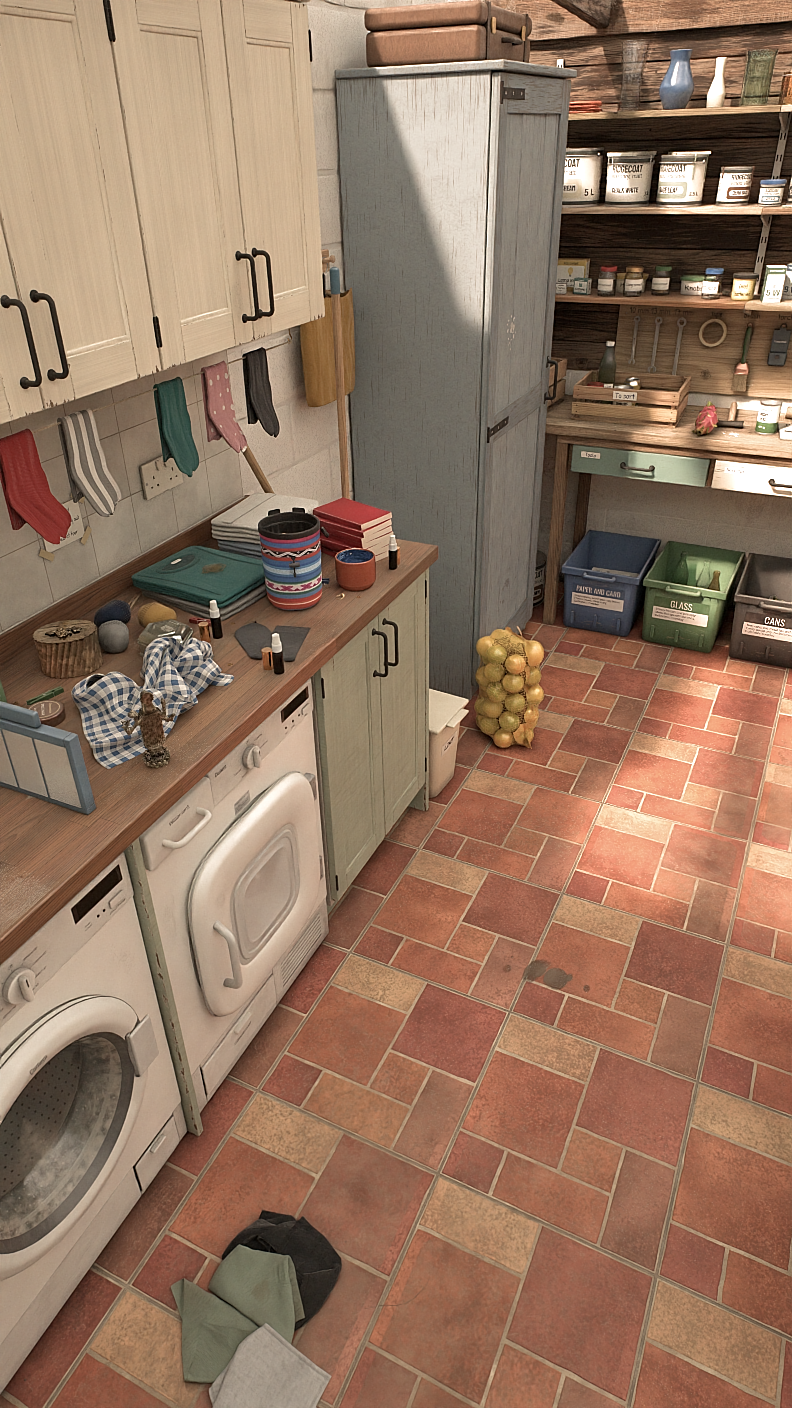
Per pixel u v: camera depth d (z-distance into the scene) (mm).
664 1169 1872
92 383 1569
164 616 1991
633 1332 1623
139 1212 1823
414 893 2566
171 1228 1795
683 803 2881
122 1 1454
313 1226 1791
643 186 3241
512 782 2995
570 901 2526
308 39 1909
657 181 3370
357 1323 1645
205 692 1790
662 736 3202
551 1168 1880
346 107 2583
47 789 1481
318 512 2326
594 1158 1895
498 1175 1870
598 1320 1640
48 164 1400
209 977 1817
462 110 2454
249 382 2069
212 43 1656
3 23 1284
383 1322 1645
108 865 1490
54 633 1833
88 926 1473
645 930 2428
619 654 3710
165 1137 1840
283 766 1976
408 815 2862
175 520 2337
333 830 2247
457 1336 1624
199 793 1670
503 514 3235
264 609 2101
